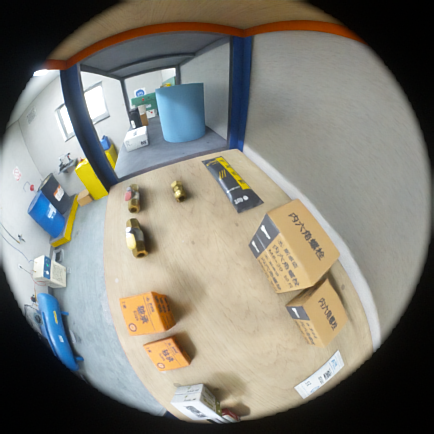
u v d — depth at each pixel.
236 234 0.265
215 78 0.419
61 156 1.464
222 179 0.349
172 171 0.402
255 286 0.197
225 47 0.261
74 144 1.561
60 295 0.847
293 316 0.143
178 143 0.535
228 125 0.433
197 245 0.251
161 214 0.298
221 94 0.441
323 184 0.225
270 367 0.086
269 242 0.173
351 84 0.070
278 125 0.282
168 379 0.070
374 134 0.080
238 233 0.266
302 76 0.149
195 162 0.431
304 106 0.190
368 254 0.128
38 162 1.048
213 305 0.178
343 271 0.182
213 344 0.132
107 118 1.680
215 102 0.511
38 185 1.158
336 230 0.213
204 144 0.518
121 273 0.203
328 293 0.125
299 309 0.128
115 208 0.309
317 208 0.257
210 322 0.159
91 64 0.139
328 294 0.124
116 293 0.175
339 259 0.207
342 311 0.095
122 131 2.032
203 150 0.484
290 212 0.164
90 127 0.218
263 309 0.168
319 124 0.180
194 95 0.408
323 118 0.165
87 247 1.604
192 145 0.515
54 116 0.850
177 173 0.395
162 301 0.157
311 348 0.092
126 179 0.413
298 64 0.135
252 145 0.415
